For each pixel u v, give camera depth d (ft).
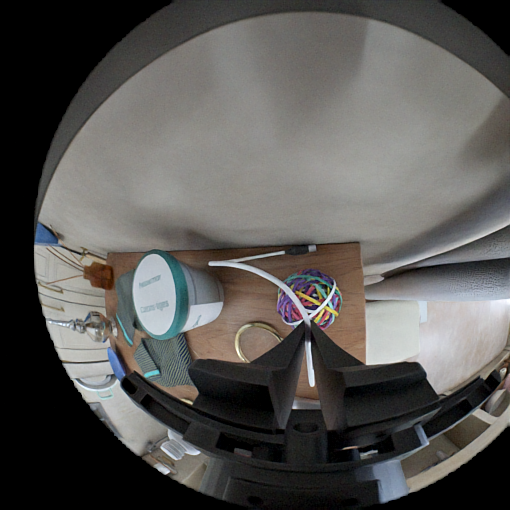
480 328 2.539
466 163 0.183
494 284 0.252
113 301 0.621
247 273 0.645
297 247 0.618
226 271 0.651
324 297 0.431
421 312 2.869
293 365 0.216
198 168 0.208
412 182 0.264
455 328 2.701
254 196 0.307
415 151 0.189
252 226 0.457
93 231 0.325
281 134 0.174
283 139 0.182
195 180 0.234
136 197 0.232
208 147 0.174
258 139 0.177
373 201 0.342
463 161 0.181
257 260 0.658
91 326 0.309
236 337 0.550
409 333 1.492
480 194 0.264
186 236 0.504
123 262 0.699
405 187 0.283
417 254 1.111
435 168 0.216
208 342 0.568
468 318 2.708
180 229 0.437
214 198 0.298
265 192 0.297
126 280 0.618
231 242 0.601
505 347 1.976
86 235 0.343
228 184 0.261
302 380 0.514
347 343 0.550
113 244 0.536
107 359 0.729
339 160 0.222
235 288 0.630
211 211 0.349
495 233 0.254
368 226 0.493
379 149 0.196
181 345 0.520
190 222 0.395
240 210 0.359
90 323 0.312
